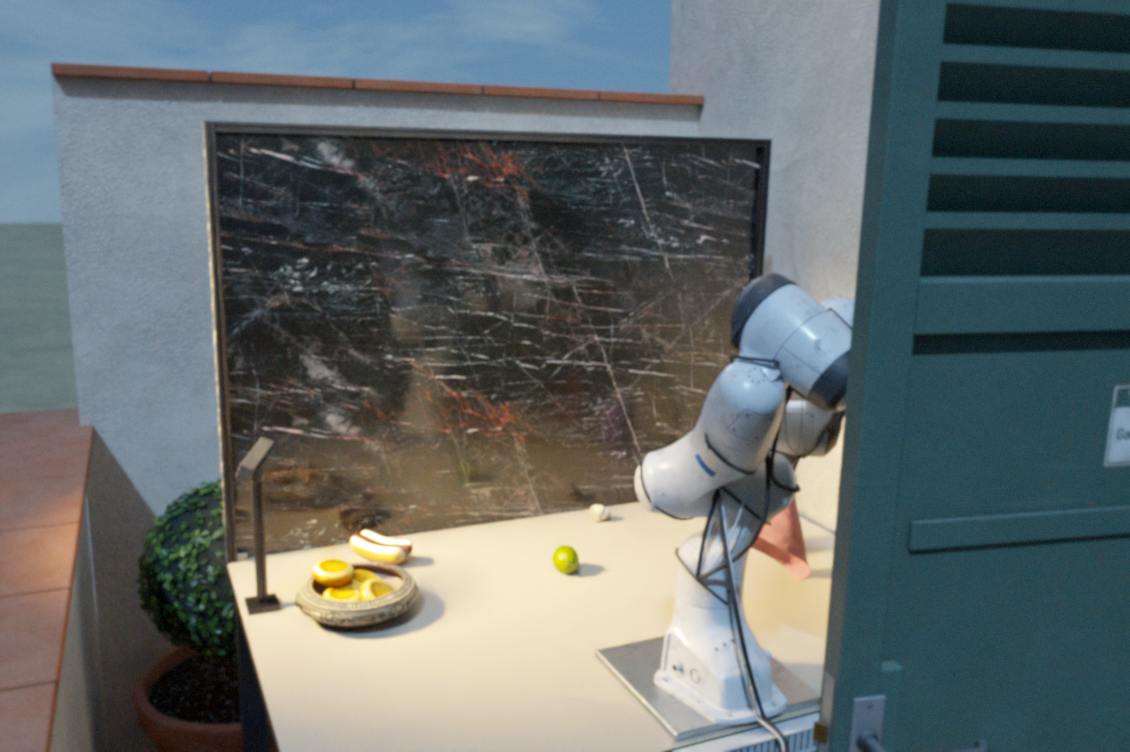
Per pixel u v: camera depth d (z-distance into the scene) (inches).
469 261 85.06
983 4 39.52
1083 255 43.98
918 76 39.50
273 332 79.36
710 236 94.69
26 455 87.89
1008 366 44.31
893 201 40.41
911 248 41.05
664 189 91.58
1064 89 41.75
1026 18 40.33
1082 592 48.03
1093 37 41.59
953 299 42.07
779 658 67.61
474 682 63.68
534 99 109.26
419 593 76.32
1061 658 48.61
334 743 56.80
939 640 46.65
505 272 86.65
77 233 93.94
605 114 112.99
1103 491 47.02
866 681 45.21
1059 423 45.60
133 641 103.84
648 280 92.83
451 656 66.89
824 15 95.56
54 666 52.55
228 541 80.49
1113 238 43.57
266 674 64.08
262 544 72.16
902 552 45.11
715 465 56.29
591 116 112.35
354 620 68.49
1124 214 43.13
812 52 97.57
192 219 97.74
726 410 52.61
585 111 111.93
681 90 121.24
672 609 74.58
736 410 52.13
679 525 91.62
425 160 81.69
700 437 56.21
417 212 82.29
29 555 66.61
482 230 84.99
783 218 103.73
